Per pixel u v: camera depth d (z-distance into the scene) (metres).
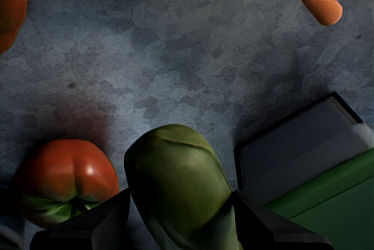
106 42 0.327
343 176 0.343
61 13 0.303
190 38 0.339
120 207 0.248
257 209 0.239
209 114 0.402
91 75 0.345
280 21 0.344
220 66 0.364
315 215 0.374
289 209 0.361
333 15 0.302
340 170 0.346
